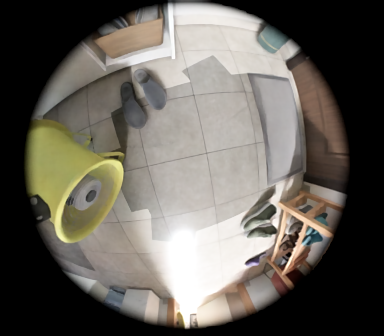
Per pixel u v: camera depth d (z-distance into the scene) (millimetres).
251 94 514
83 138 484
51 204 150
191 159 549
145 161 534
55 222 133
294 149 584
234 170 575
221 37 438
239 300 745
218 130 536
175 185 564
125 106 415
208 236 636
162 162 542
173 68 466
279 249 623
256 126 545
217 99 509
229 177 579
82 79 343
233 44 450
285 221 596
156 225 596
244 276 791
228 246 669
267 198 627
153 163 539
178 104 502
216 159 558
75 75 296
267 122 541
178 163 548
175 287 739
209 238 639
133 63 433
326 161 430
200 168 559
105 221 572
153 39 312
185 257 658
